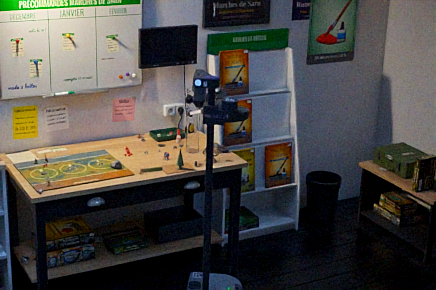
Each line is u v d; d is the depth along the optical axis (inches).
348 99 225.74
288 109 208.92
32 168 170.29
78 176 166.83
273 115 207.13
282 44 206.71
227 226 205.04
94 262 179.13
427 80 212.57
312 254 201.87
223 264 195.13
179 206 199.55
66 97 183.61
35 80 178.19
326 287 185.92
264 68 204.41
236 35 198.97
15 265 187.04
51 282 184.03
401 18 218.53
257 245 205.66
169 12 189.66
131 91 191.32
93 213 196.76
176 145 188.71
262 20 202.30
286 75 208.53
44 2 173.60
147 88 193.19
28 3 171.95
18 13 171.59
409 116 220.89
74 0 176.77
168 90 196.22
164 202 206.07
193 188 174.07
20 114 179.40
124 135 194.15
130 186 166.20
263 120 206.05
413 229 210.93
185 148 186.88
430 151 215.16
